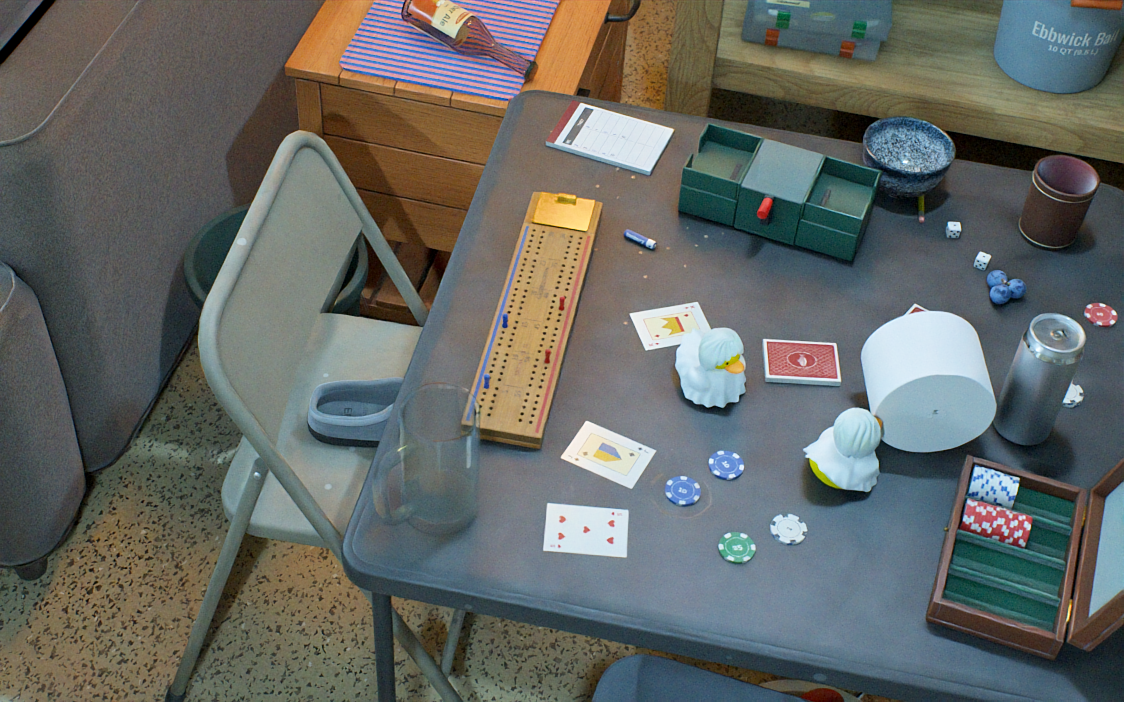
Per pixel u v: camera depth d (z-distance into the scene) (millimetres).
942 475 1752
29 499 2236
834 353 1866
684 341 1821
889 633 1602
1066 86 3075
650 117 2181
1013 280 1948
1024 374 1716
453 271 1950
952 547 1638
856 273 1978
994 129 3086
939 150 2079
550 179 2078
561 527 1677
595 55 2632
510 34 2478
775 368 1845
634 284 1945
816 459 1699
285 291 1952
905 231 2038
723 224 2031
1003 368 1873
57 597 2425
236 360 1814
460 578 1626
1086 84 3083
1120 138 3030
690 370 1794
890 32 3213
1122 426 1817
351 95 2430
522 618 1627
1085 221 2069
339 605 2439
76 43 2134
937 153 2083
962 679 1569
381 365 2183
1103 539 1639
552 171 2090
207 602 2076
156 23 2263
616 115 2169
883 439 1758
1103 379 1868
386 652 1787
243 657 2366
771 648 1587
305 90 2441
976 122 3085
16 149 2010
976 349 1733
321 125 2484
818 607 1621
